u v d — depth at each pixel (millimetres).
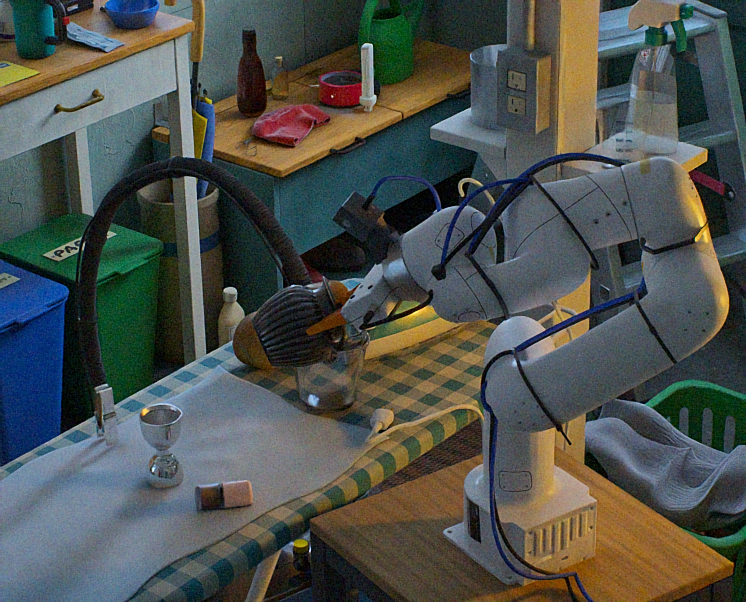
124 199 3415
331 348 2290
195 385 2720
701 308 2076
